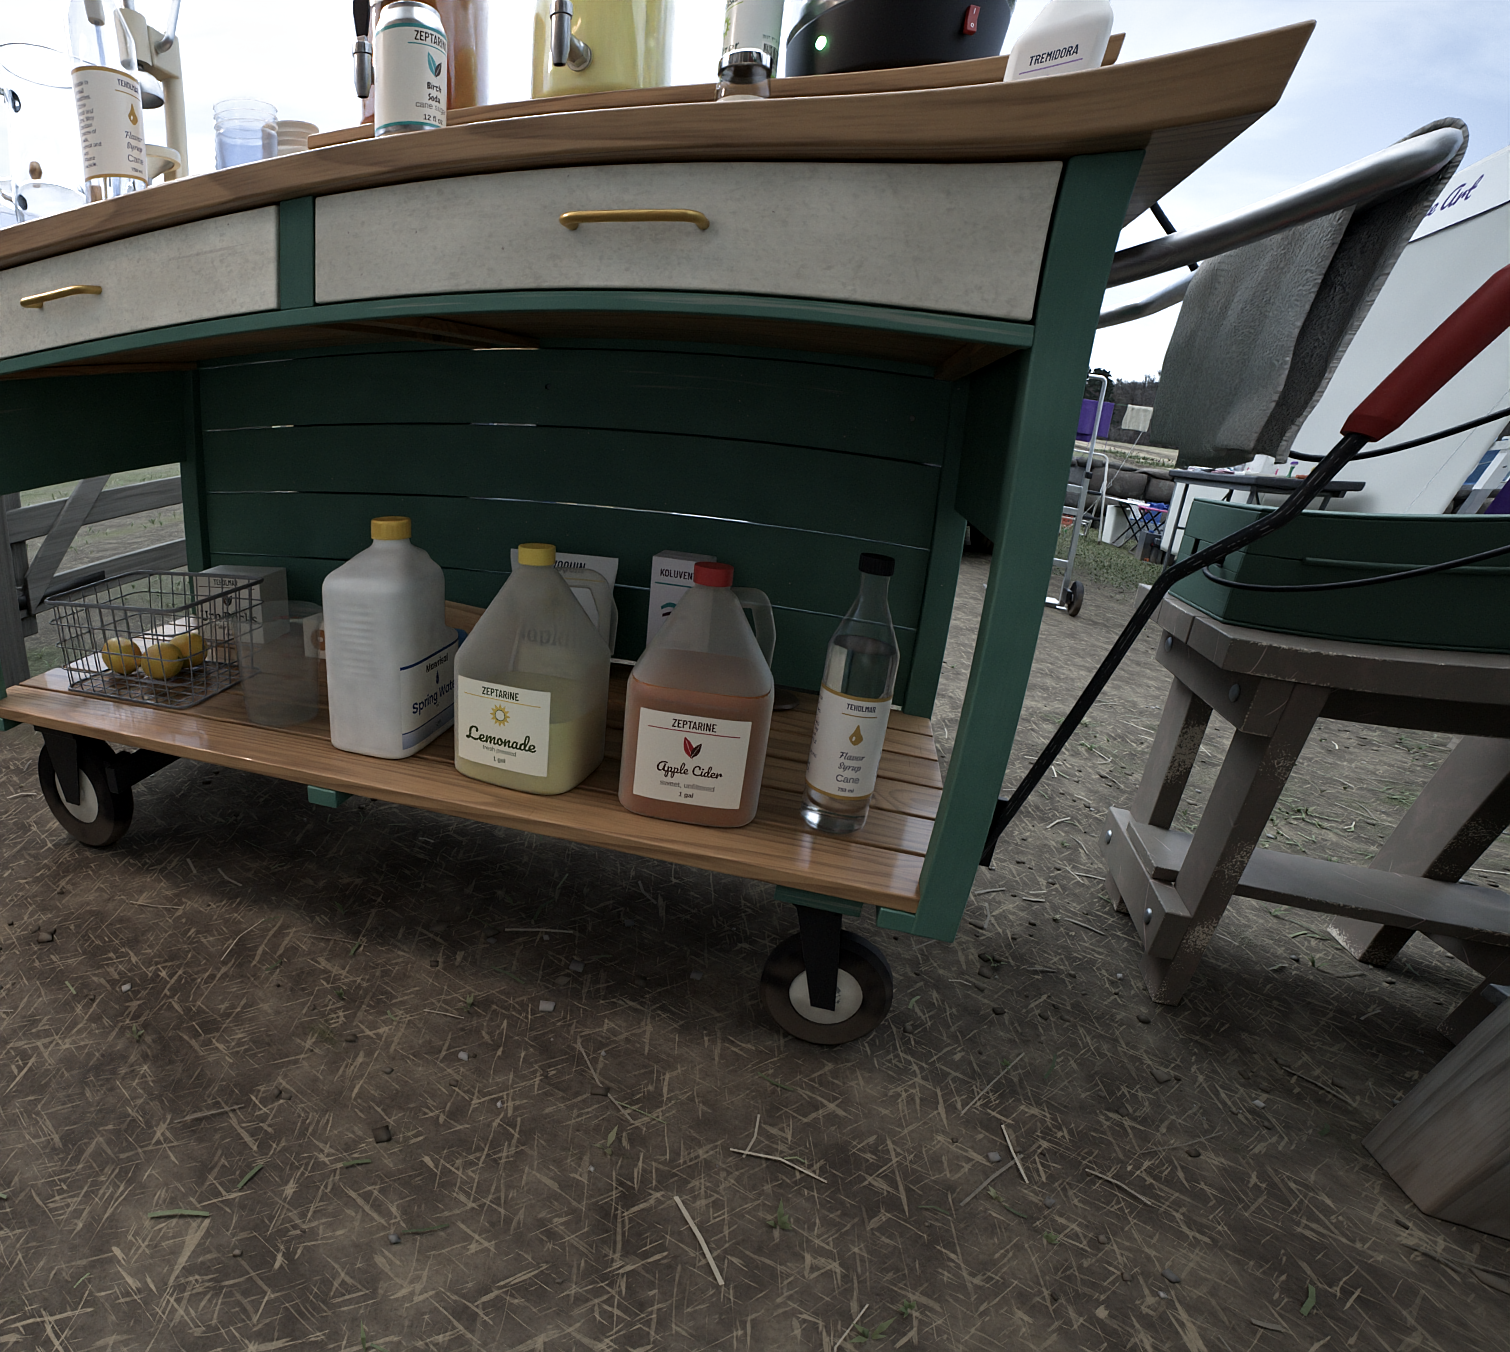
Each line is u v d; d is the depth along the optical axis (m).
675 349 1.116
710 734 0.811
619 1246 0.682
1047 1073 0.841
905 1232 0.676
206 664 1.319
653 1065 0.889
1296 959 1.013
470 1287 0.643
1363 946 1.009
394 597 0.900
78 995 0.954
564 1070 0.882
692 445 1.171
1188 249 0.479
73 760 1.182
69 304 0.808
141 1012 0.936
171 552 2.503
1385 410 0.452
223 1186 0.723
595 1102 0.840
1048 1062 0.862
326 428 1.380
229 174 0.650
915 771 1.002
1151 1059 0.851
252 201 0.669
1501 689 0.666
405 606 0.913
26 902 1.127
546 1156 0.776
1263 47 0.390
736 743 0.810
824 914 0.821
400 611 0.911
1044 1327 0.573
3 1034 0.879
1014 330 0.511
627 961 1.055
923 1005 0.968
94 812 1.236
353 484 1.409
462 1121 0.814
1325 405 3.613
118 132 0.741
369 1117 0.815
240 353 1.275
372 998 0.982
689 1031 0.938
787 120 0.484
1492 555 0.623
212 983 0.992
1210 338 0.617
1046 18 0.544
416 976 1.021
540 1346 0.594
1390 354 3.275
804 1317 0.607
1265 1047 0.857
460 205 0.622
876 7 0.677
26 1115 0.773
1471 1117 0.633
